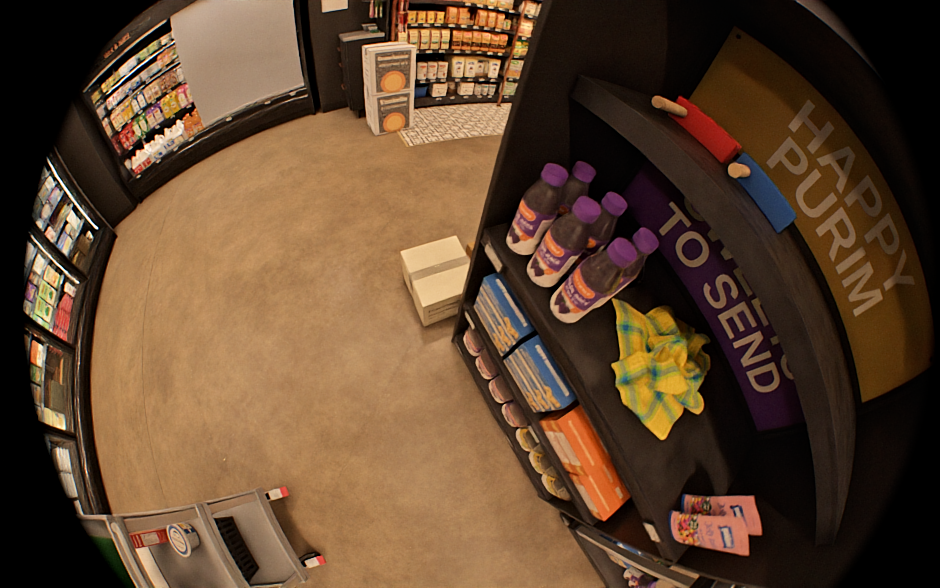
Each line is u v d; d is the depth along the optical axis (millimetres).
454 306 1261
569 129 382
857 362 148
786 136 205
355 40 1374
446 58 2092
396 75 1573
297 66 1524
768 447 355
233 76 1150
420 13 1363
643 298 547
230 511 545
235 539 457
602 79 295
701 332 545
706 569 203
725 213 202
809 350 137
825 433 104
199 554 225
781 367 352
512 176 437
